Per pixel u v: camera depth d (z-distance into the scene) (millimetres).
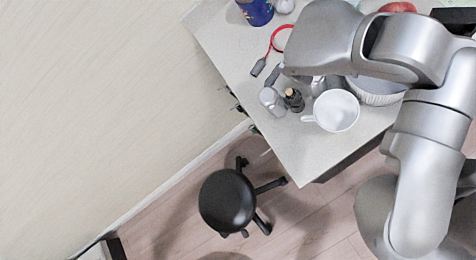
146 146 1181
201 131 1350
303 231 1361
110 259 1667
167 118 1089
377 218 205
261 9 613
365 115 528
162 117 1064
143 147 1174
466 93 179
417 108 198
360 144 520
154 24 687
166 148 1299
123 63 737
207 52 728
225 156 1639
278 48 641
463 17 410
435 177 182
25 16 487
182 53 832
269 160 1519
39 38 542
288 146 580
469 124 186
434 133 186
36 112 698
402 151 194
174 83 932
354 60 223
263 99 508
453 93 181
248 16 637
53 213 1211
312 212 1364
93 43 632
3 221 1023
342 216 1301
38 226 1232
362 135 522
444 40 181
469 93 179
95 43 636
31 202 1033
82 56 644
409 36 182
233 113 1375
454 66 182
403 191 188
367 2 573
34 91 641
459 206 434
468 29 436
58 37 567
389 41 192
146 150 1210
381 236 200
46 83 644
